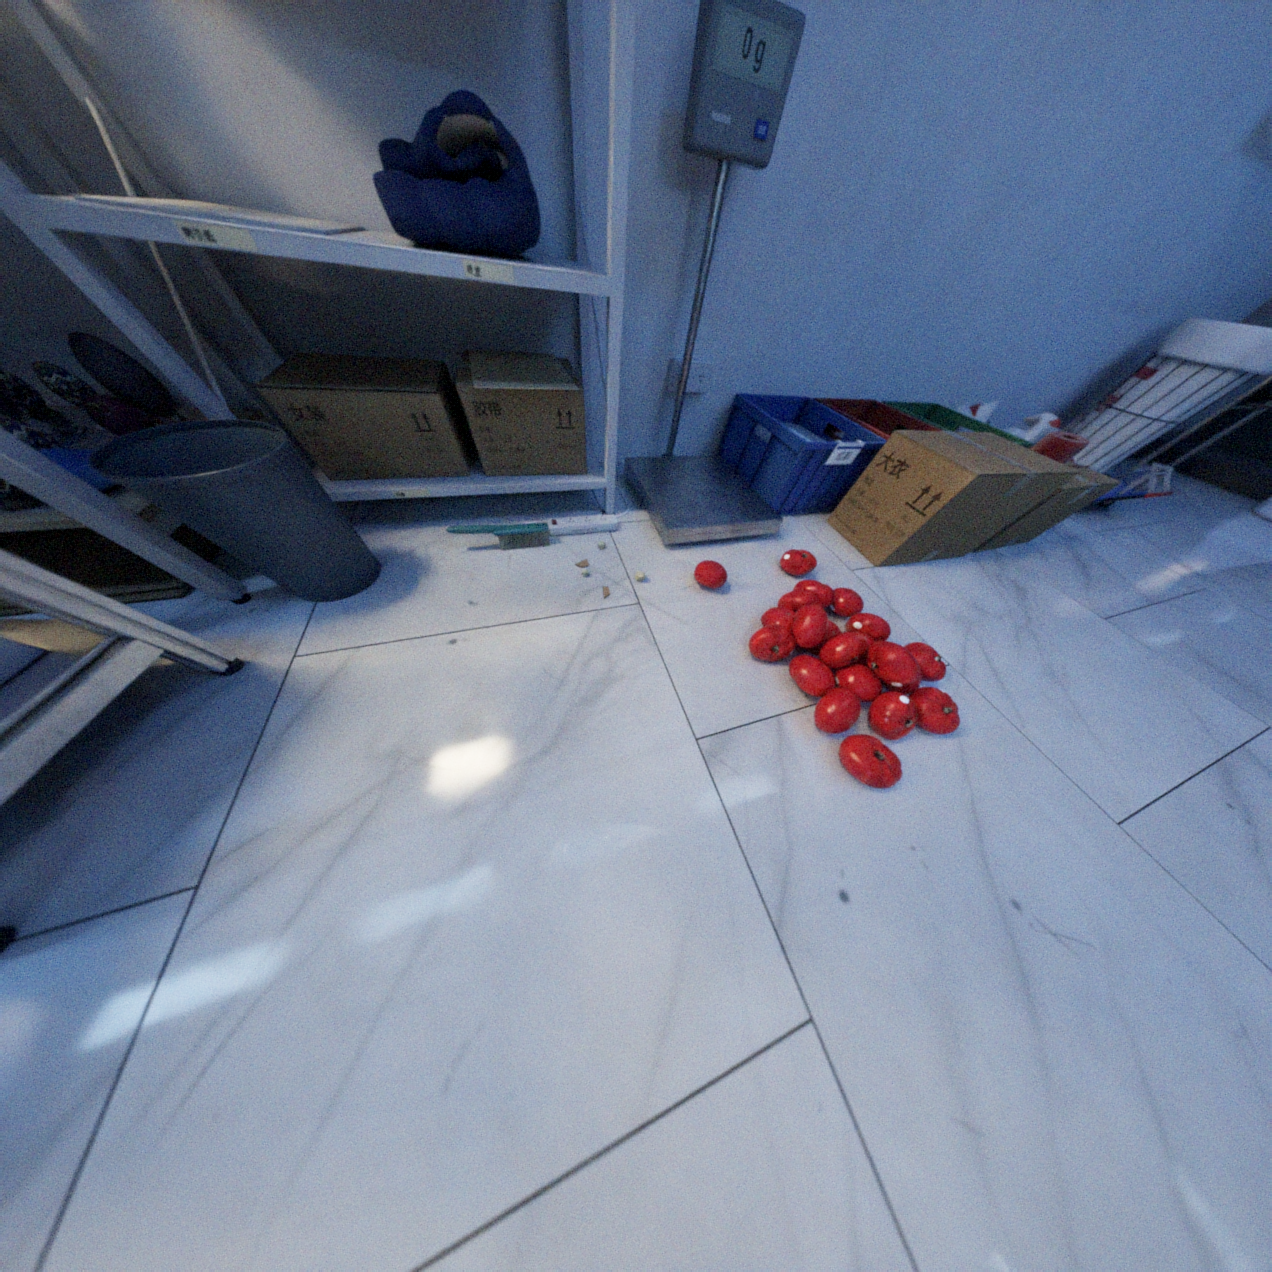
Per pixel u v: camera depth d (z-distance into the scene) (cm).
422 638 63.5
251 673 55.3
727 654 69.5
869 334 110.0
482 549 82.5
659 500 93.0
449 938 37.8
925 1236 29.2
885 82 67.5
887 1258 28.3
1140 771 62.4
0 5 42.4
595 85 58.7
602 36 55.2
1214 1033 39.9
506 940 38.2
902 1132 32.6
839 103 68.0
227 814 42.8
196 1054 31.0
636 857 44.8
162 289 59.5
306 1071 31.1
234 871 39.4
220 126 52.5
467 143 48.4
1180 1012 40.8
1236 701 77.7
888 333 111.6
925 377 130.7
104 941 34.8
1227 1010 41.4
